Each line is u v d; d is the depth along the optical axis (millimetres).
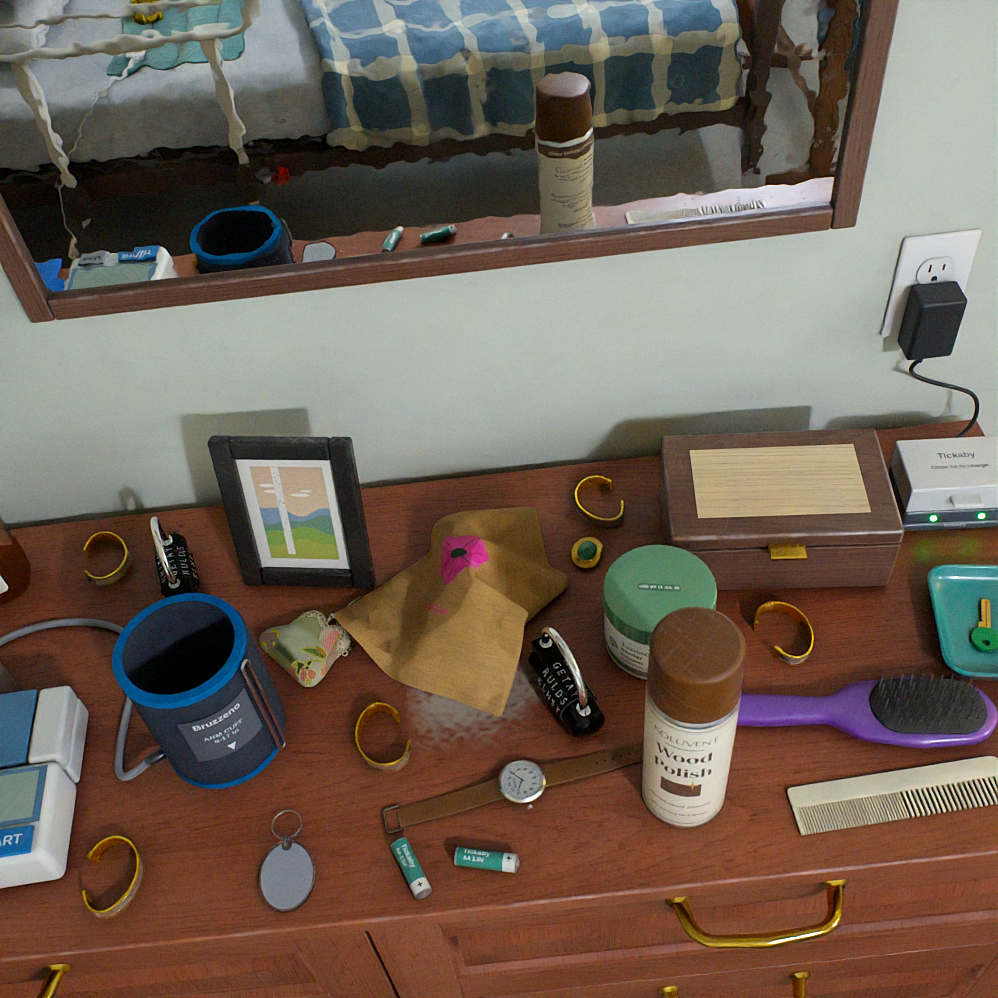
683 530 959
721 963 1014
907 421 1159
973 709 872
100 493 1148
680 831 866
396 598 1037
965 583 991
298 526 1021
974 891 931
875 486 973
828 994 1115
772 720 908
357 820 896
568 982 1022
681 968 1016
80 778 944
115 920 858
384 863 870
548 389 1085
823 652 963
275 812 907
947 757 888
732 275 996
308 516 1012
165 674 928
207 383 1046
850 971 1061
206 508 1143
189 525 1129
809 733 913
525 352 1047
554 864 857
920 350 1029
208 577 1081
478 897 845
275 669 1002
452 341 1030
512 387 1080
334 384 1059
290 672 982
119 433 1086
